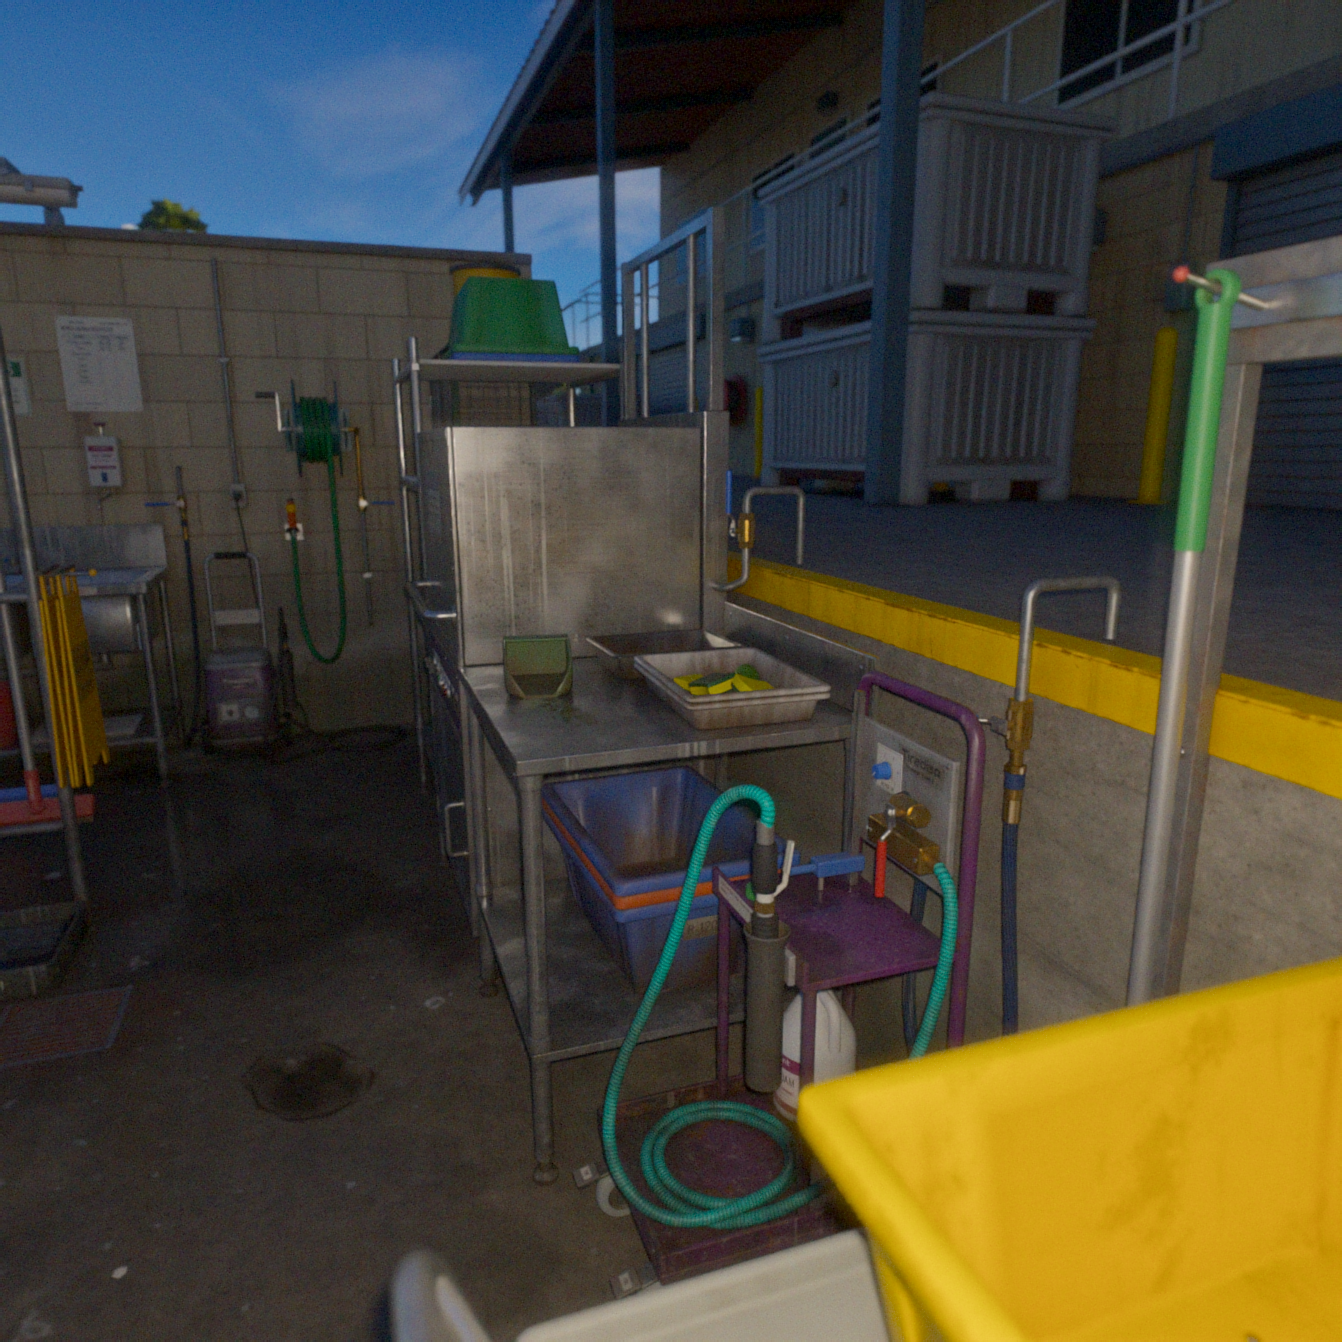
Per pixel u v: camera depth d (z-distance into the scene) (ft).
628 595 8.122
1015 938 5.140
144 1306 5.284
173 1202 6.015
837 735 6.098
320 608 15.631
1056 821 4.965
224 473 14.740
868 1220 1.942
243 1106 6.892
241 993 8.327
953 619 5.627
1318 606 6.126
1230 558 3.836
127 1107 6.887
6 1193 6.094
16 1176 6.236
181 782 13.634
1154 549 9.564
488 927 7.512
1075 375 17.664
